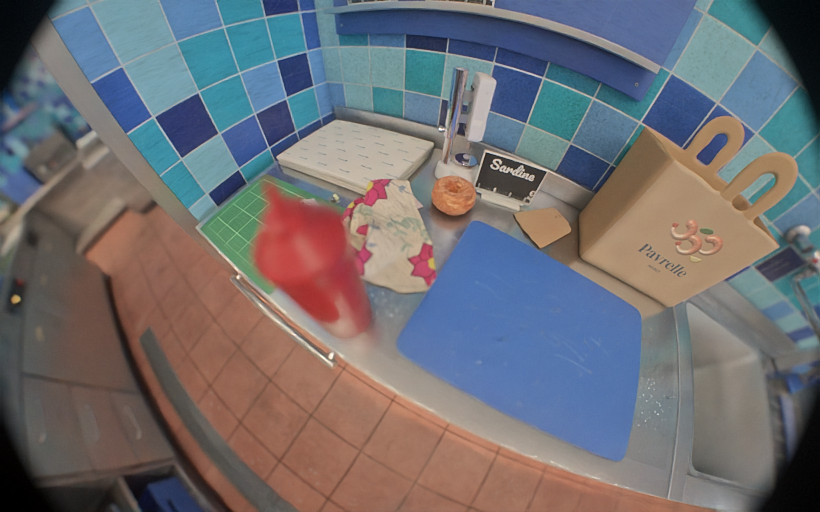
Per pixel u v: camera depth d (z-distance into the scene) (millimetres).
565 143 388
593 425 207
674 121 217
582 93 296
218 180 436
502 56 324
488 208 442
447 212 413
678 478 140
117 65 142
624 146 313
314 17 390
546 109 360
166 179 319
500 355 269
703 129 173
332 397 958
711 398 305
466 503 686
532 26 246
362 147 510
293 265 136
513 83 356
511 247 368
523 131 424
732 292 276
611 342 271
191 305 1156
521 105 383
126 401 580
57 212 1036
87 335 603
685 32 118
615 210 294
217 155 404
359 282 218
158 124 255
